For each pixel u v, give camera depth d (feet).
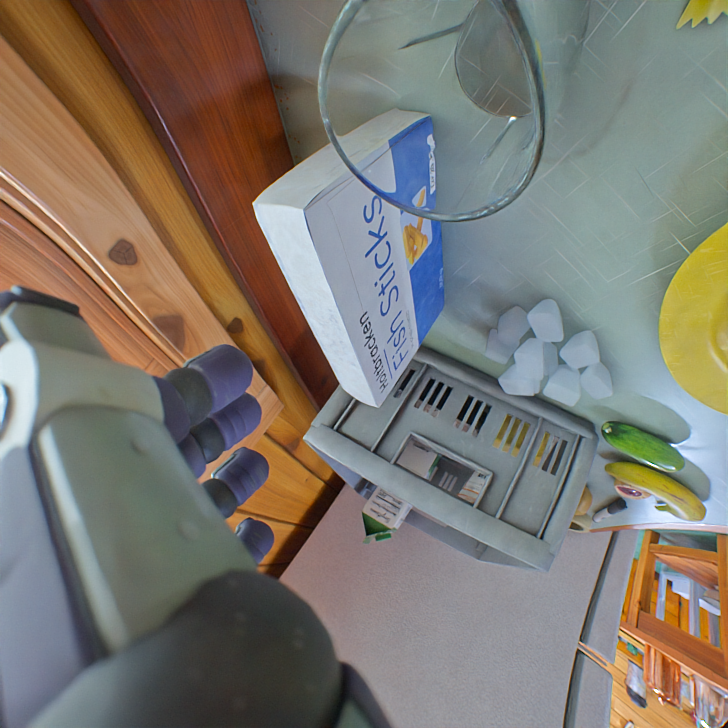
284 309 1.187
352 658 1.874
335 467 1.559
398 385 1.263
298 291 0.612
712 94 0.340
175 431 0.203
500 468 1.045
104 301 0.858
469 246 0.820
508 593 1.988
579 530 1.858
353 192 0.488
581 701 1.607
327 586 2.180
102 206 0.509
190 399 0.220
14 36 0.391
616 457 1.122
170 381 0.218
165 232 0.719
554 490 0.969
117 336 1.005
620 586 1.863
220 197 0.747
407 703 1.697
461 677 1.736
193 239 0.803
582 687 1.634
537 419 1.109
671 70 0.342
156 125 0.537
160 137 0.565
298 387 1.640
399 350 0.883
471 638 1.858
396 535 2.339
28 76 0.378
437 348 1.303
